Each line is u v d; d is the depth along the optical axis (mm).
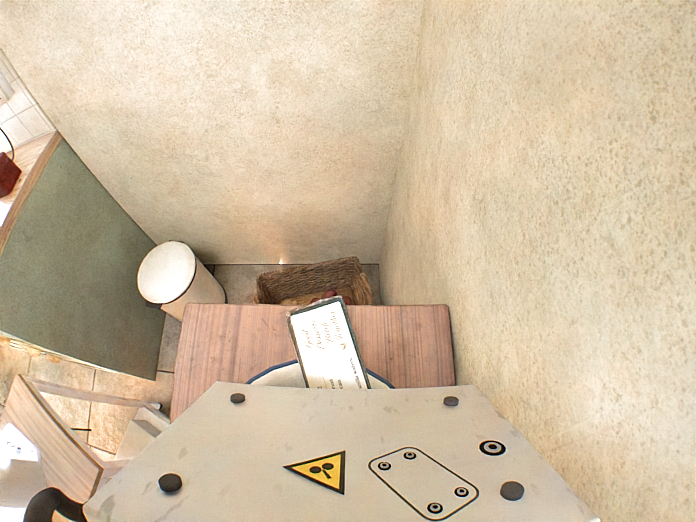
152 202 976
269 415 101
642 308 105
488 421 90
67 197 699
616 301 125
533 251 216
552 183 183
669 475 64
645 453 84
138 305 1103
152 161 795
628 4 70
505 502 51
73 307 740
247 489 61
